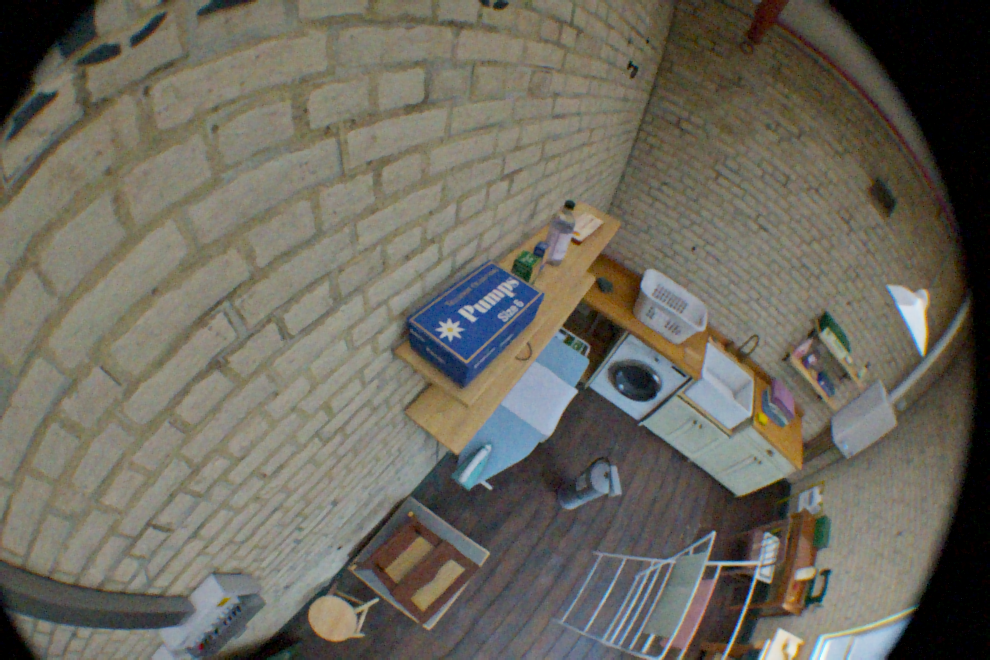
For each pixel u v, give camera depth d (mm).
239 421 474
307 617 1643
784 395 1689
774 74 629
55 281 119
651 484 2402
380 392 890
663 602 984
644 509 2276
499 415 1717
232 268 326
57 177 72
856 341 1119
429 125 436
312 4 161
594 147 1123
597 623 1752
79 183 101
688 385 2080
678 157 1563
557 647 1654
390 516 2028
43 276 102
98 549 231
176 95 138
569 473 2438
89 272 157
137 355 254
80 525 195
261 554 779
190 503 437
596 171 1352
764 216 1361
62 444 166
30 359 108
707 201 1623
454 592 1260
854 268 926
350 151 362
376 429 1013
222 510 529
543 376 1875
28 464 105
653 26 748
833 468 1598
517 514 2237
